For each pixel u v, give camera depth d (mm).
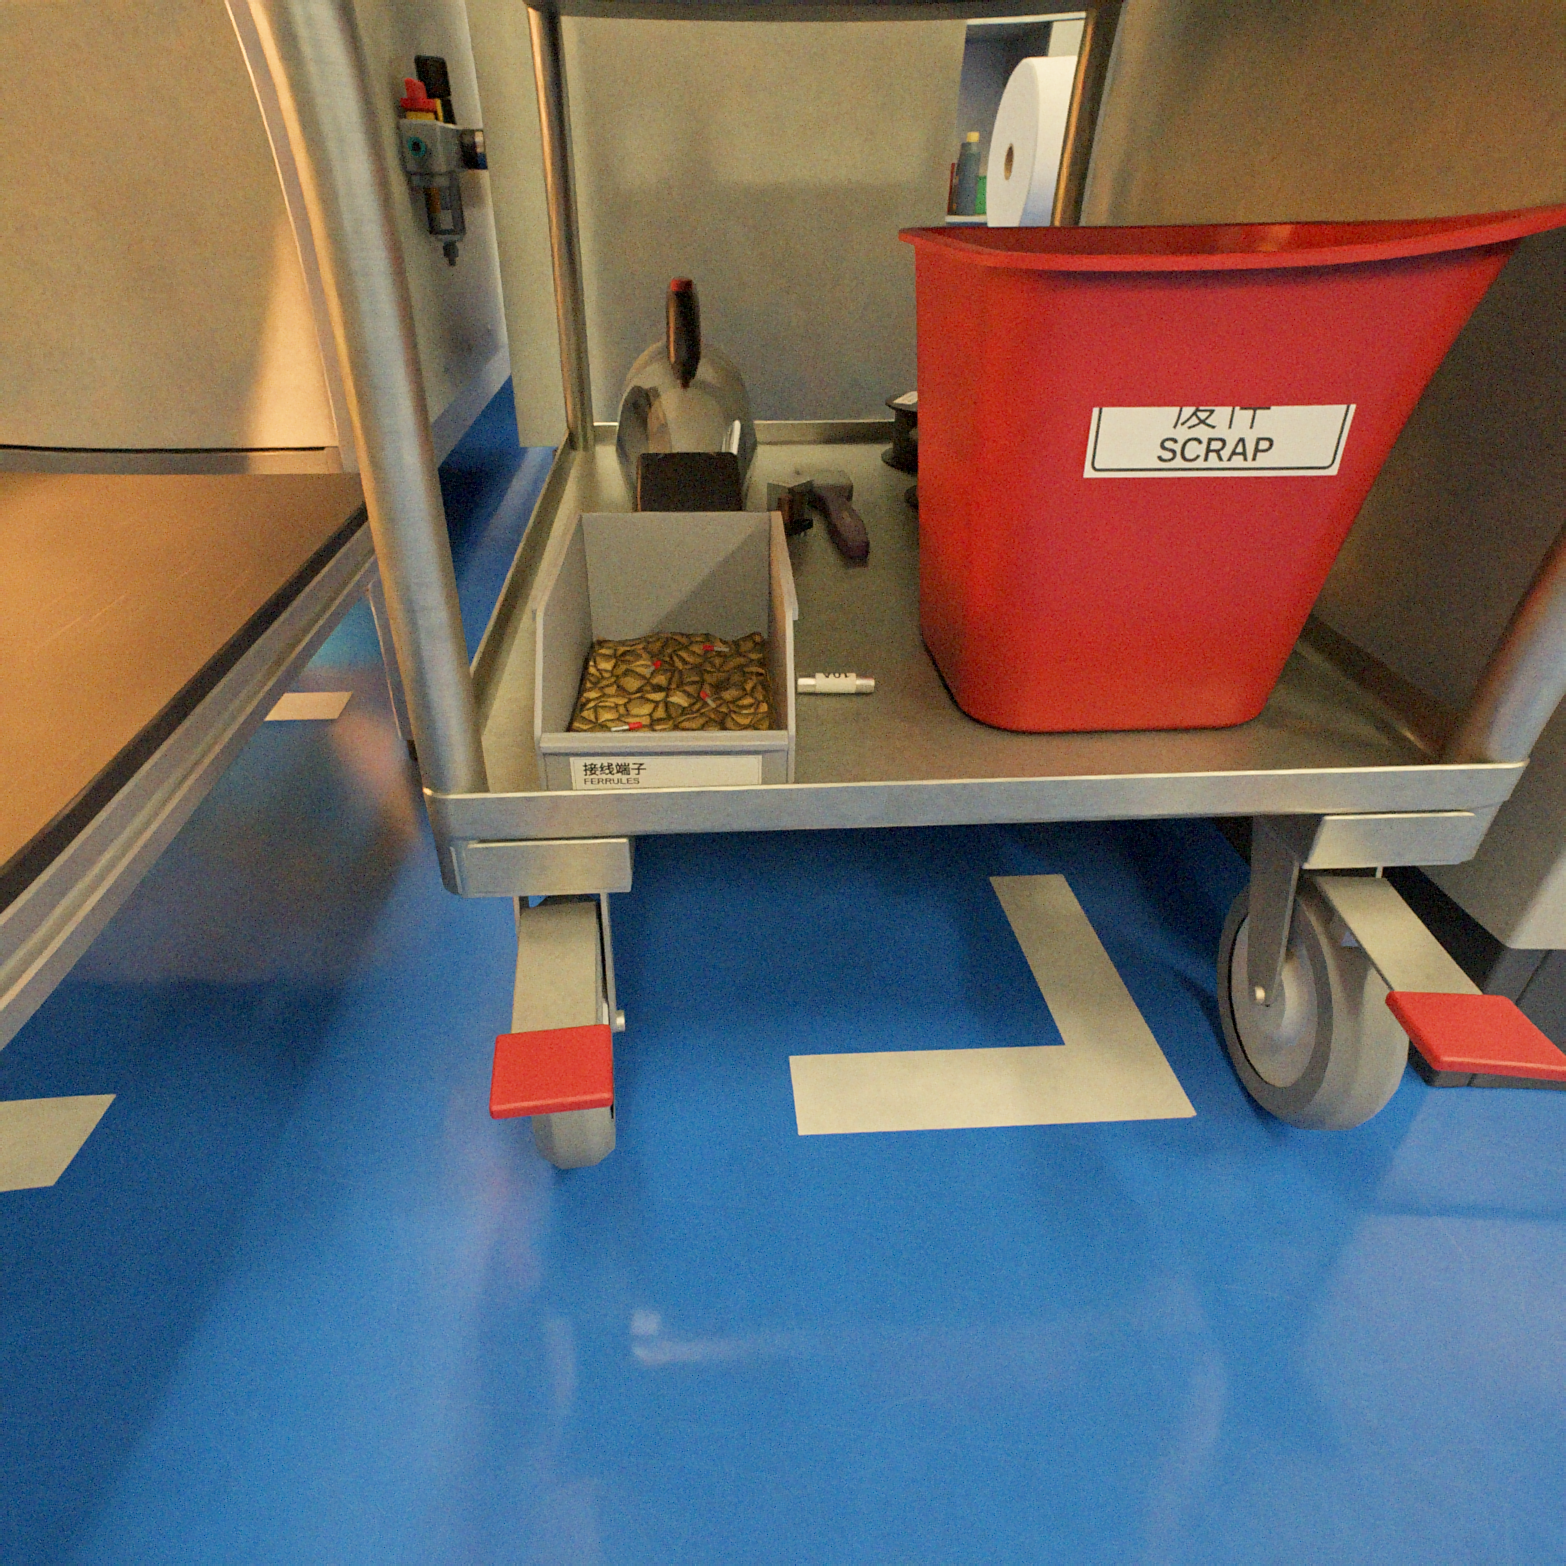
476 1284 426
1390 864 431
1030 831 713
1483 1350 414
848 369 1231
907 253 1166
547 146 780
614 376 1219
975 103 4395
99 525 571
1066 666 435
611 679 484
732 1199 461
